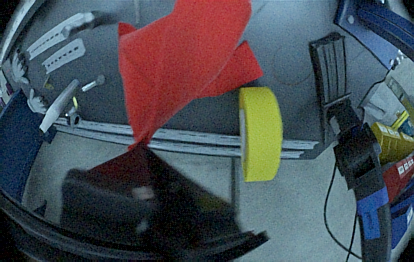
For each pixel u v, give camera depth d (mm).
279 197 342
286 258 223
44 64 146
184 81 102
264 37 152
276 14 124
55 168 302
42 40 99
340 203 306
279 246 250
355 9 66
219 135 311
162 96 89
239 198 344
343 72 143
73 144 385
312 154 381
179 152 400
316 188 353
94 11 101
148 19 137
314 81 190
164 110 94
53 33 103
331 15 99
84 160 356
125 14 125
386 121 539
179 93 101
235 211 60
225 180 374
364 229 69
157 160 79
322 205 313
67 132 388
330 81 162
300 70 180
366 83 158
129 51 105
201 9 99
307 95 215
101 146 401
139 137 100
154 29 109
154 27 109
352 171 121
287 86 207
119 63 170
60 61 156
